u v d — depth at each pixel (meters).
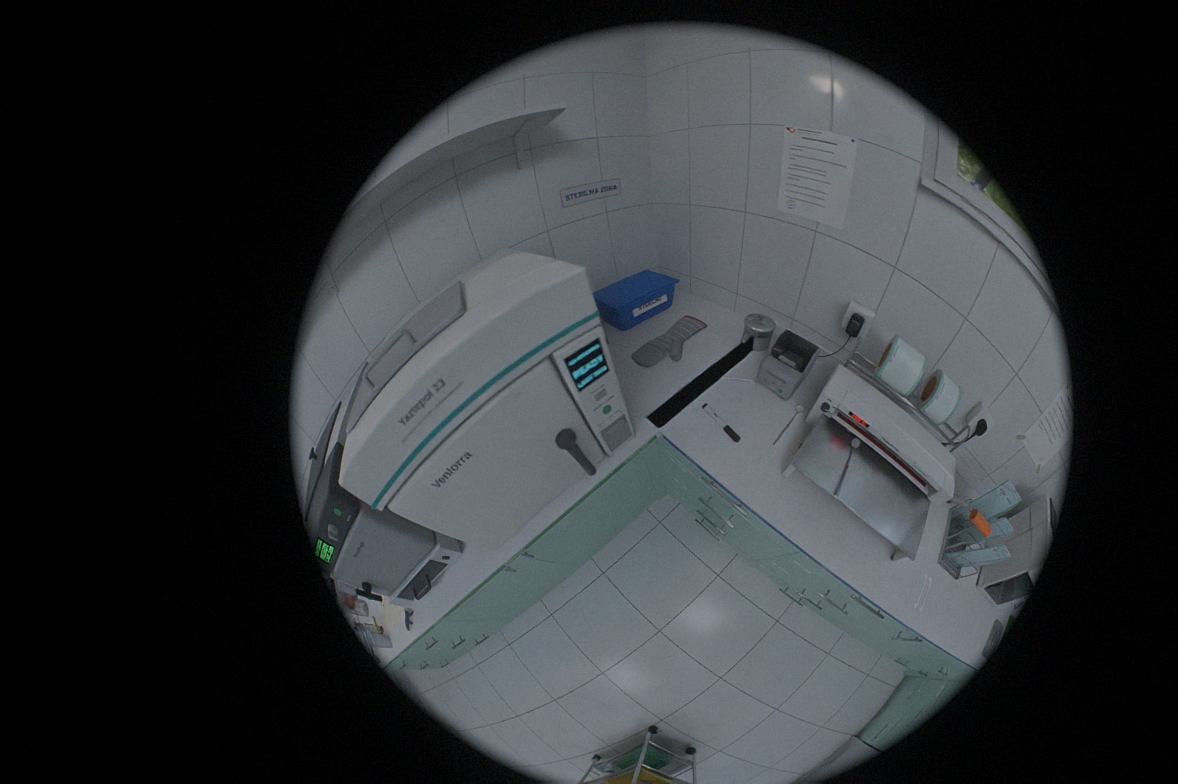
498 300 0.228
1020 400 0.191
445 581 0.338
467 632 0.523
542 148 0.358
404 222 0.196
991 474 0.340
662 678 0.765
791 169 0.400
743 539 0.859
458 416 0.224
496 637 0.777
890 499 0.393
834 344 0.703
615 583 1.101
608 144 0.481
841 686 0.570
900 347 0.401
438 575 0.329
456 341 0.184
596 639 0.893
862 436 0.492
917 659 0.318
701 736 0.485
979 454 0.381
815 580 0.598
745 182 0.522
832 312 0.639
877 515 0.378
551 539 0.705
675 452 0.769
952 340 0.359
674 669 0.802
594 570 1.139
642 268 1.012
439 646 0.364
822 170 0.346
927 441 0.398
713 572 1.138
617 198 0.686
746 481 0.534
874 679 0.517
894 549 0.390
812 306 0.681
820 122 0.225
